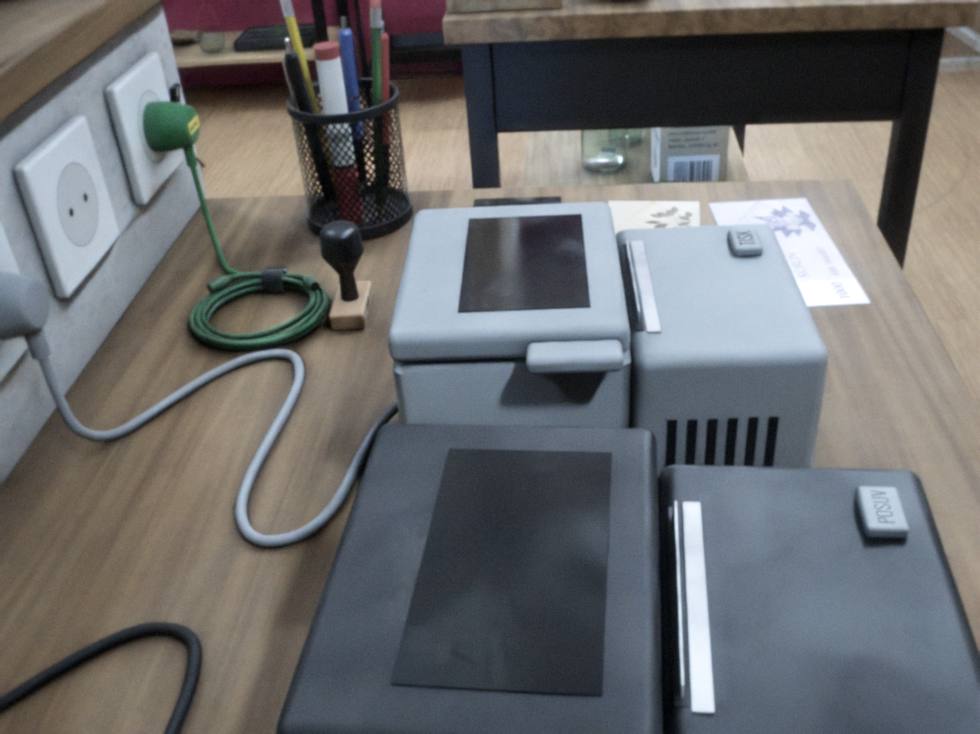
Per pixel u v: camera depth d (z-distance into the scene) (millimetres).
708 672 289
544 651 280
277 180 3216
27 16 607
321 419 562
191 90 4063
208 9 3917
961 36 3696
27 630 442
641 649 279
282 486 515
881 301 630
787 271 484
